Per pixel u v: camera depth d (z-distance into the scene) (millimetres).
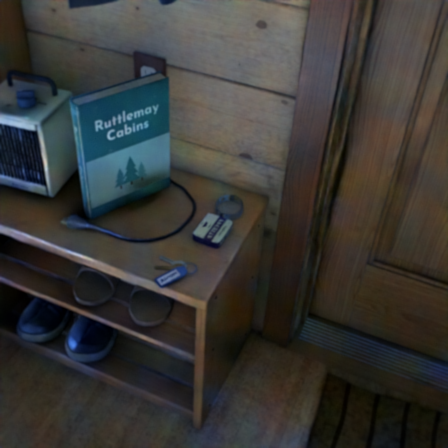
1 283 1424
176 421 1343
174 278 1058
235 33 1065
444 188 1208
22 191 1227
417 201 1252
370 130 1191
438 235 1282
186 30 1102
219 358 1287
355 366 1477
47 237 1129
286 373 1455
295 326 1503
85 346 1366
